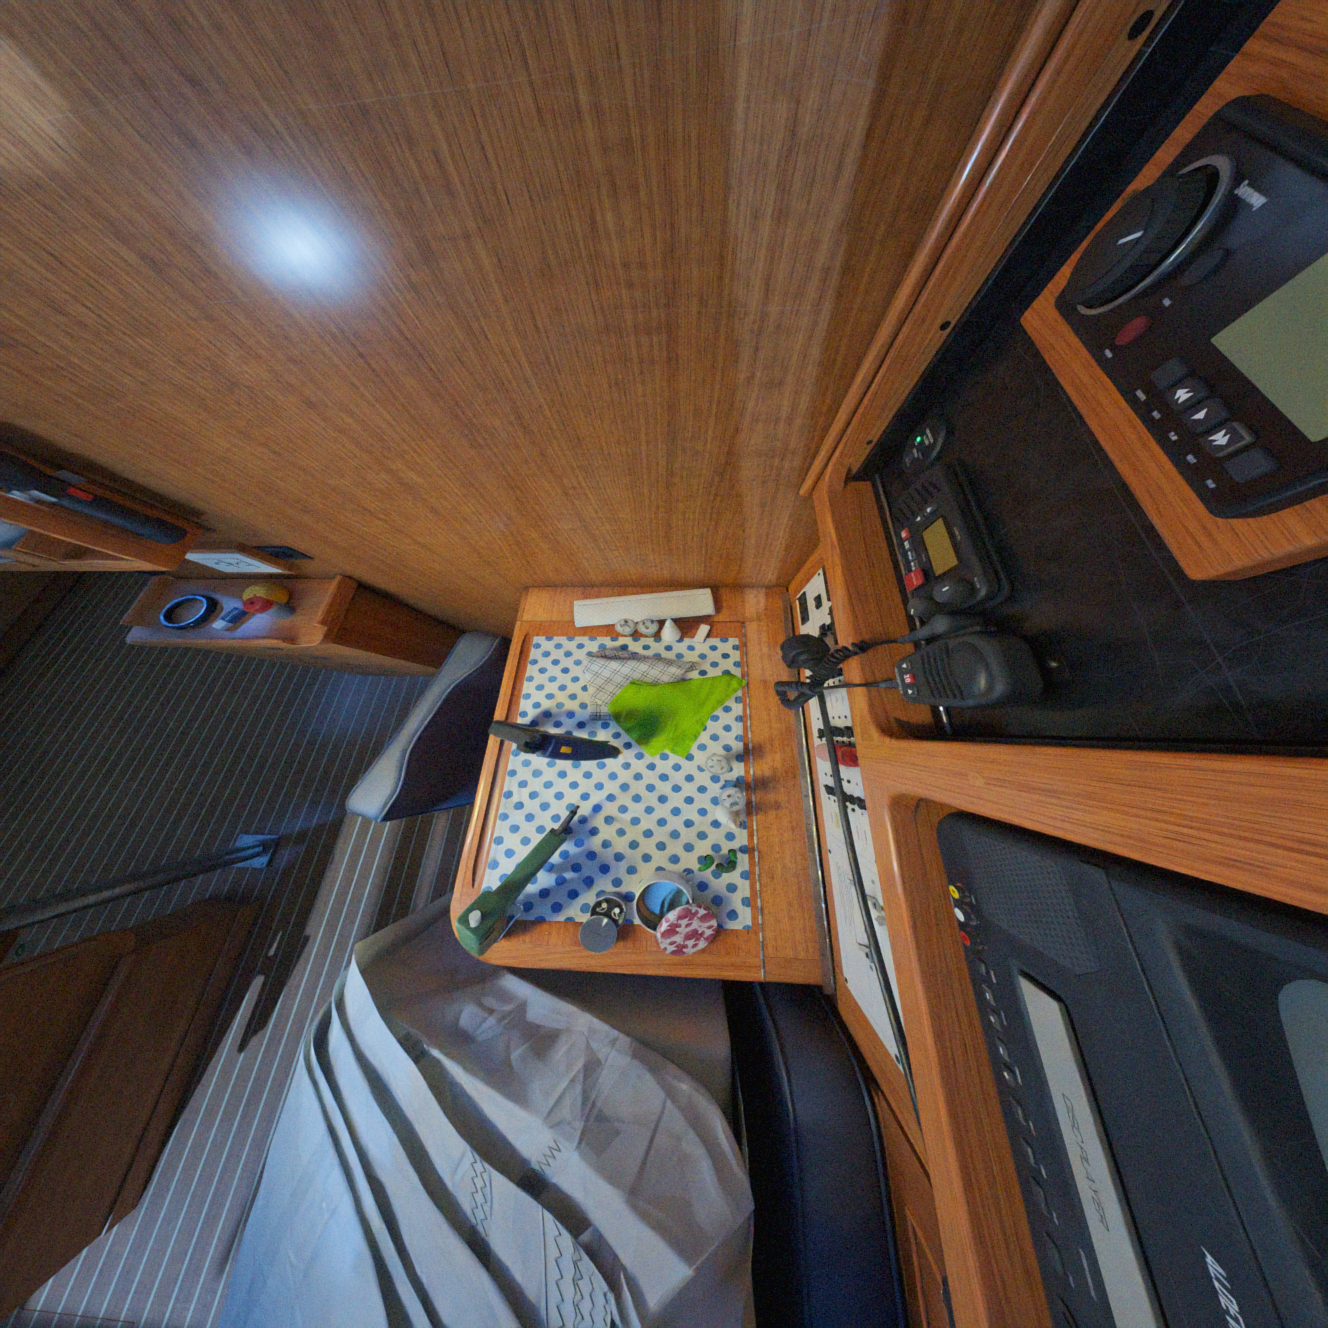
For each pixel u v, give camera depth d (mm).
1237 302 108
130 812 1303
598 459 373
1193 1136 113
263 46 148
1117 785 117
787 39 144
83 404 320
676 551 563
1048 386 193
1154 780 108
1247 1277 102
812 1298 300
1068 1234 150
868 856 371
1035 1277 169
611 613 664
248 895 1179
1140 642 152
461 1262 281
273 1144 404
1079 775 128
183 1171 931
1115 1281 133
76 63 153
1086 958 145
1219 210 112
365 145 173
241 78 156
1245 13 126
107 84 158
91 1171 844
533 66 151
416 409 318
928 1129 202
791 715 590
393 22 143
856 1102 350
